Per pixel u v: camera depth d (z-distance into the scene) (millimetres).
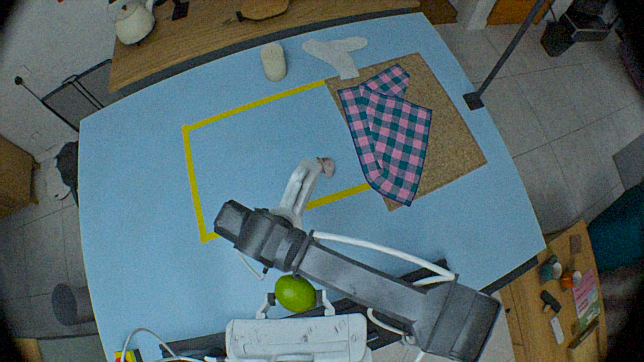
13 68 1004
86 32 1140
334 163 853
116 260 767
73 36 1111
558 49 1918
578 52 2118
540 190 1665
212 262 769
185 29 1114
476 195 812
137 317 712
